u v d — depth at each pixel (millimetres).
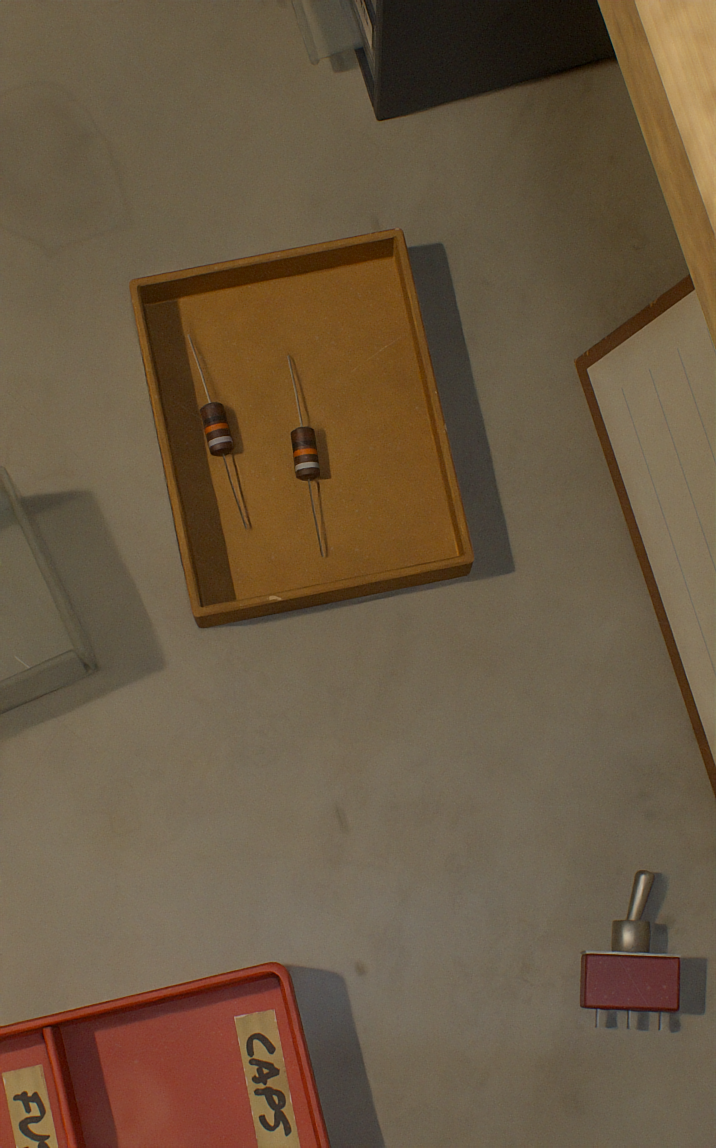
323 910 756
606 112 806
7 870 758
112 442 785
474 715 768
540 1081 746
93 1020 745
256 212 800
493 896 757
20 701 768
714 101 246
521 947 754
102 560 777
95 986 751
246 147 804
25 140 805
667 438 748
